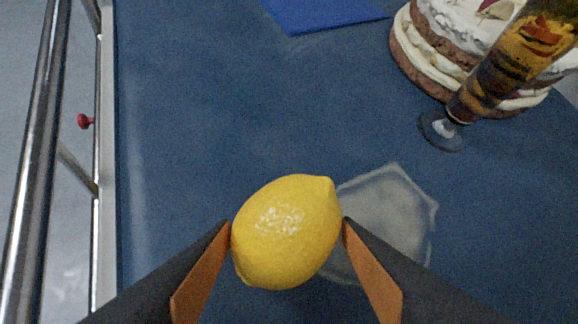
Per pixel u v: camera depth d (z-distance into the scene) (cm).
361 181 24.3
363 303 19.0
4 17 130.6
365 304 18.9
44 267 17.7
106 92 33.8
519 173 28.8
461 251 22.6
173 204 20.0
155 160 21.6
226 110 25.7
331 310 18.3
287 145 24.9
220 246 14.4
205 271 11.7
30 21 132.4
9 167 94.8
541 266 23.3
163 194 20.3
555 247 24.6
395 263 10.3
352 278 19.7
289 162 23.9
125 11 30.6
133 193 20.1
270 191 15.5
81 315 77.4
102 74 35.2
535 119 34.5
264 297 18.0
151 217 19.3
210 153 22.9
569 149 32.6
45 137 21.5
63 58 26.6
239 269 15.7
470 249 22.8
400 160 26.5
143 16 30.5
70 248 85.5
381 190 24.2
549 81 28.3
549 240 24.9
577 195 28.7
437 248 22.3
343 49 34.5
